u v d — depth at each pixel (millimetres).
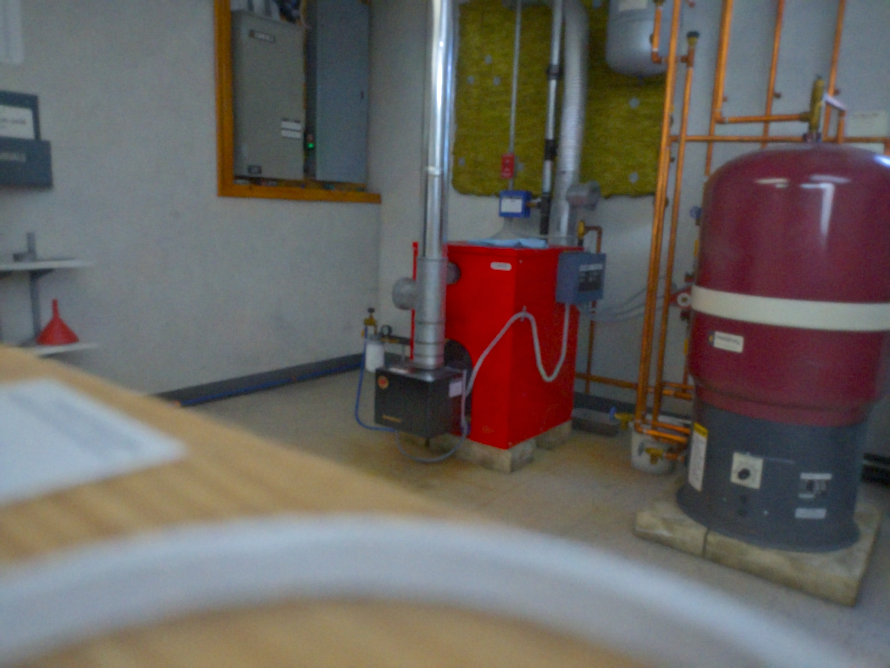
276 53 3406
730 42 2863
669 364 3186
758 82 2816
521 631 158
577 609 160
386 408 2534
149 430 284
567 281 2715
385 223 4162
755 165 1865
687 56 2230
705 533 2028
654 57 2276
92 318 2889
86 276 2844
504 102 3496
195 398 3335
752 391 1901
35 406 307
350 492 231
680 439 2279
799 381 1837
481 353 2620
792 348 1830
